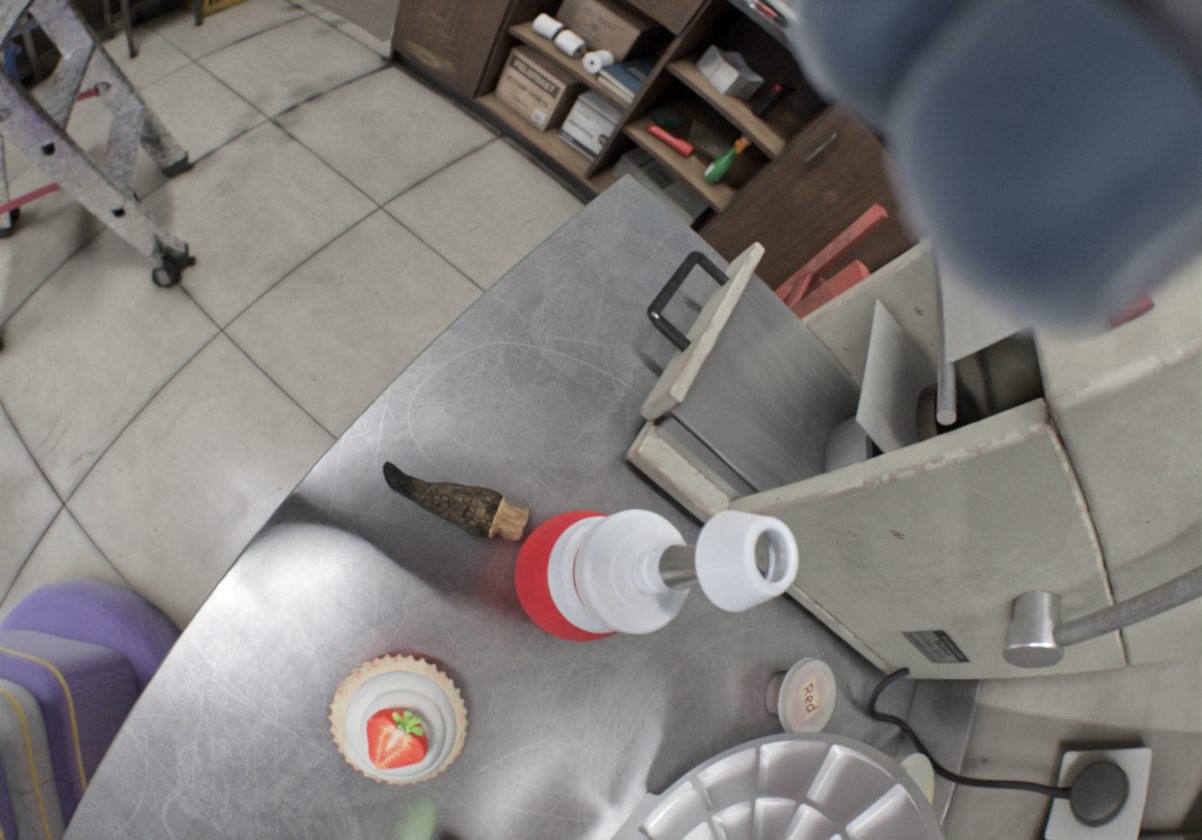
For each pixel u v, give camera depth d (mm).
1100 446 124
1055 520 160
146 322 859
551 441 317
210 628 190
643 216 434
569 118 1475
